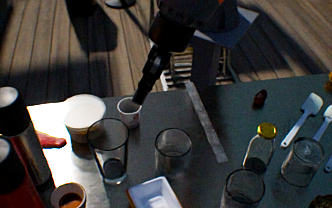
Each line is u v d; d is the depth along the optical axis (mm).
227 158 848
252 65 2525
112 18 2946
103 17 2957
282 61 2577
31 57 2544
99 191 769
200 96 1007
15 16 2960
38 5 3107
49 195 755
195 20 556
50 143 851
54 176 792
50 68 2432
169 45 586
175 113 954
